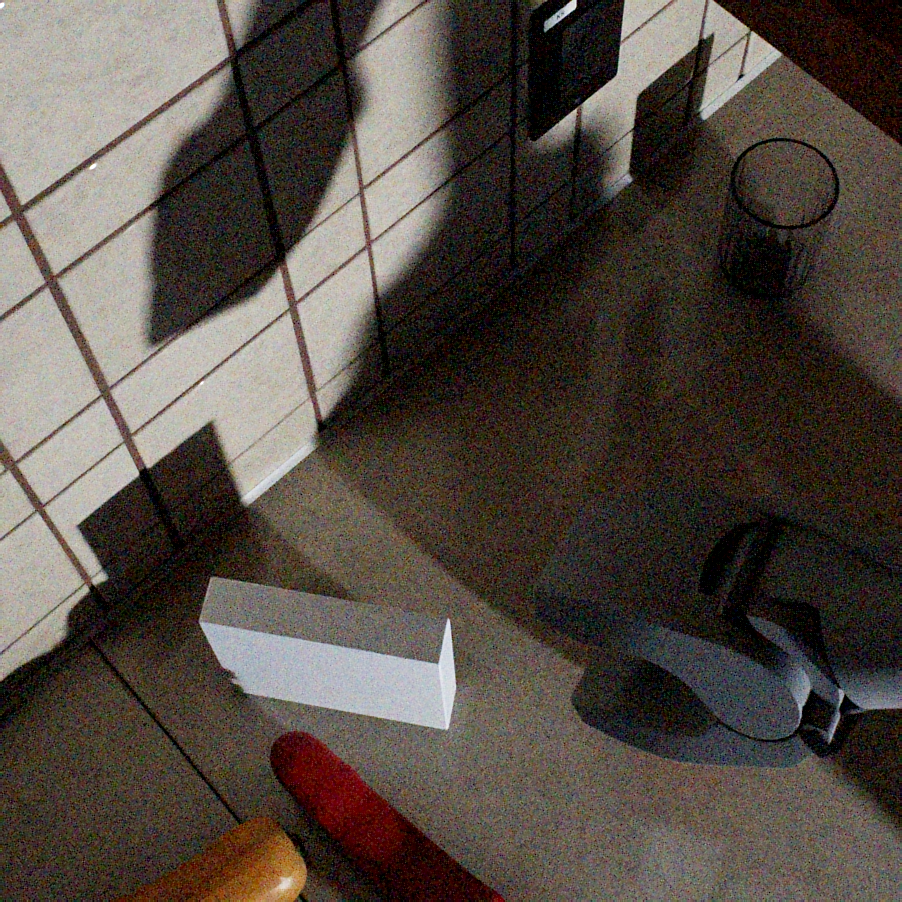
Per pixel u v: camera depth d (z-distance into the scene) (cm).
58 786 93.0
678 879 90.0
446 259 99.6
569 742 93.7
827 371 104.9
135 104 66.8
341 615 84.5
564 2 87.2
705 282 108.3
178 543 99.0
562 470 101.8
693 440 102.7
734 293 107.8
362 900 89.8
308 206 82.7
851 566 63.7
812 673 64.5
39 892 90.3
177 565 99.3
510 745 93.7
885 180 111.9
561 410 103.9
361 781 88.4
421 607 97.7
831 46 50.7
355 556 99.3
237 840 87.3
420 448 102.7
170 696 95.4
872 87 50.4
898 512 100.1
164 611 97.9
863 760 93.0
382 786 92.7
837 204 111.0
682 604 65.8
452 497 101.1
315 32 72.8
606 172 109.2
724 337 106.2
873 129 114.0
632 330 106.6
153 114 68.4
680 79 107.8
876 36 49.1
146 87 66.5
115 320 76.6
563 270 108.9
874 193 111.4
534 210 105.0
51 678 96.1
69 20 60.5
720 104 115.2
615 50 95.9
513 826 91.5
